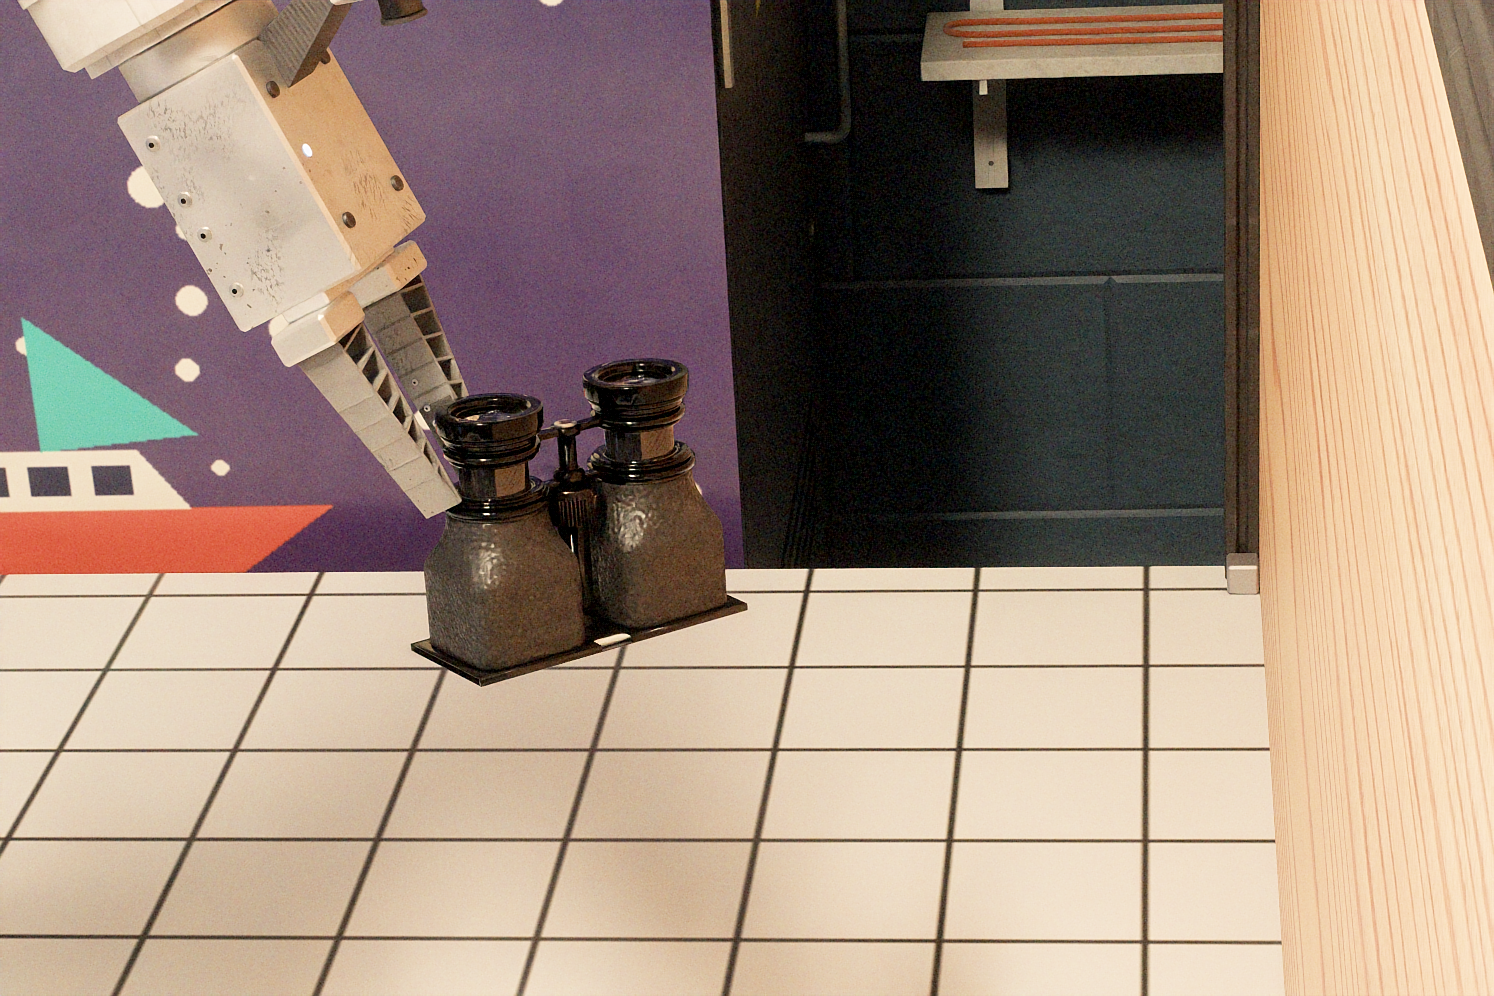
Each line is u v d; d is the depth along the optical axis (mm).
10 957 1782
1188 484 2901
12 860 1872
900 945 1746
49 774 1958
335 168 1298
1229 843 1818
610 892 1808
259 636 2101
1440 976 703
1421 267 737
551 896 1808
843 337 2876
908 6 2762
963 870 1808
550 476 2195
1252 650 2013
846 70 2686
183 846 1876
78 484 2224
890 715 1966
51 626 2129
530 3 2076
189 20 1267
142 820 1904
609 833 1863
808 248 2726
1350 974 1060
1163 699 1965
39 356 2192
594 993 1721
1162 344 2855
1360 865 998
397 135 2115
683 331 2150
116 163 2137
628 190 2117
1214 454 2889
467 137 2112
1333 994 1174
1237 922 1748
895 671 2014
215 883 1839
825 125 2806
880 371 2885
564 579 1337
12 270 2171
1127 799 1866
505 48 2088
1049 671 2004
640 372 1376
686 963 1742
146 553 2240
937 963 1729
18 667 2081
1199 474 2897
